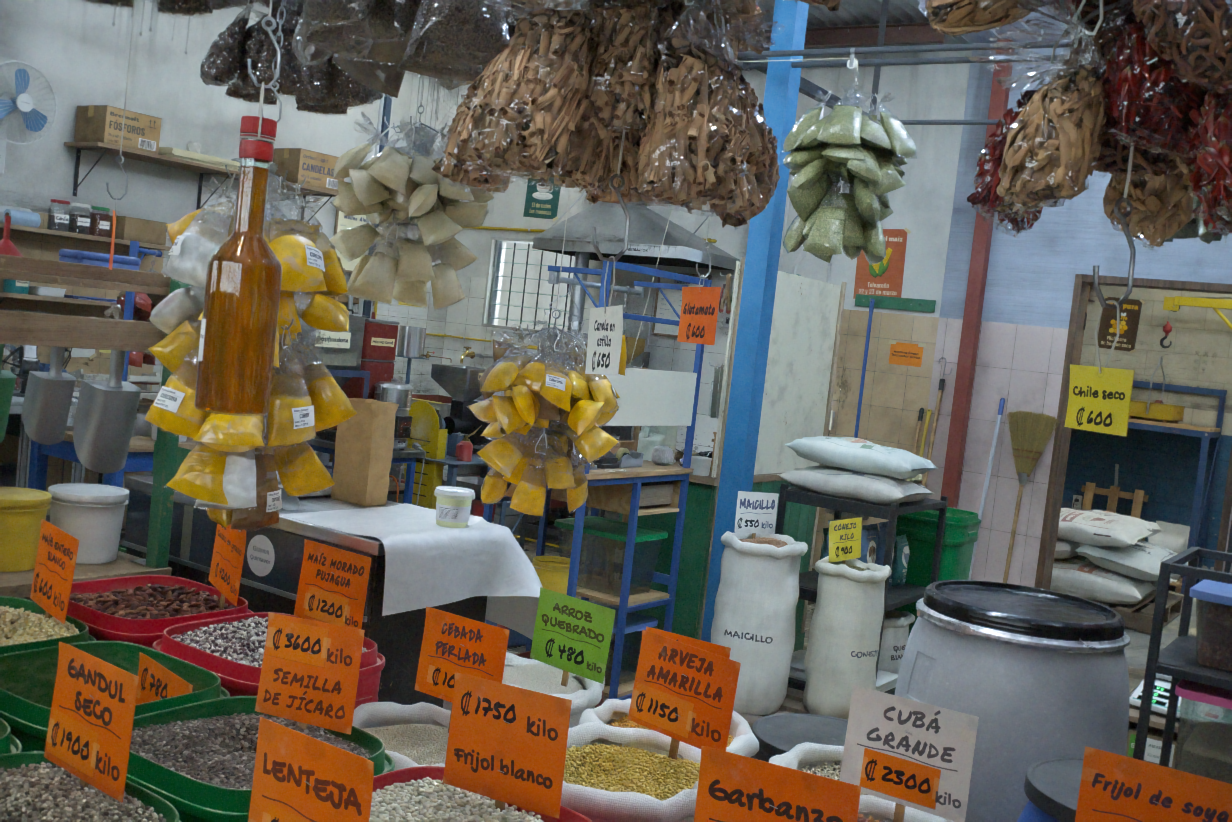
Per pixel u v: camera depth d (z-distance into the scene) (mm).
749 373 4818
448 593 2780
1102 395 845
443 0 1370
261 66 2286
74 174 6526
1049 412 6663
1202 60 705
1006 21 842
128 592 2568
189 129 7087
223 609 2526
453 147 1081
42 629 2226
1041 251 6702
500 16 1405
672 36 1028
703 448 7867
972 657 2519
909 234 7120
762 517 4646
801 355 5626
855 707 1876
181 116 7032
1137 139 805
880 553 5017
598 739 2071
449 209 2468
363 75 2053
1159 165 864
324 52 1906
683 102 969
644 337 8128
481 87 975
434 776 1745
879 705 1851
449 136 1109
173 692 2003
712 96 987
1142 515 9805
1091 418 853
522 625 3030
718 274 7823
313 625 1895
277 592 2778
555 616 2611
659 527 5239
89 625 2343
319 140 7897
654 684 2039
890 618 5094
